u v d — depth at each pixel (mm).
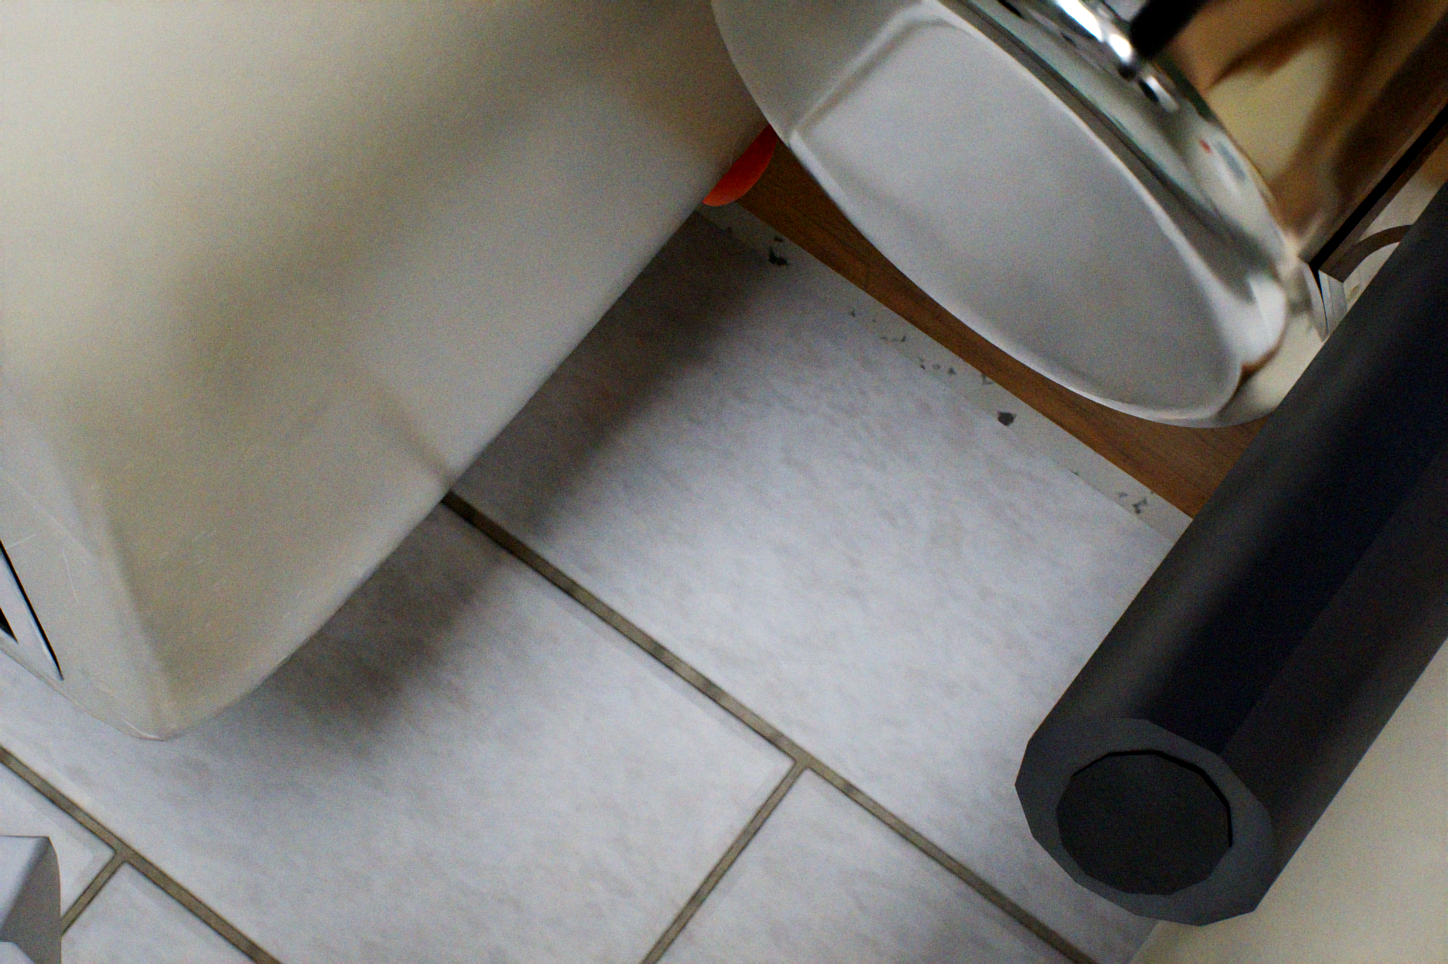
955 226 394
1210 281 356
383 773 689
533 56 389
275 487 423
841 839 685
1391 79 354
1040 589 704
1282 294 356
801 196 700
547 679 696
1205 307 361
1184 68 343
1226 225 349
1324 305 362
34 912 183
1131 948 678
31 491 391
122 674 467
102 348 348
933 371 719
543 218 443
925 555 706
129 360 353
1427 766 464
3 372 345
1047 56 344
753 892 681
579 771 690
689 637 700
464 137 387
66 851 683
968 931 679
